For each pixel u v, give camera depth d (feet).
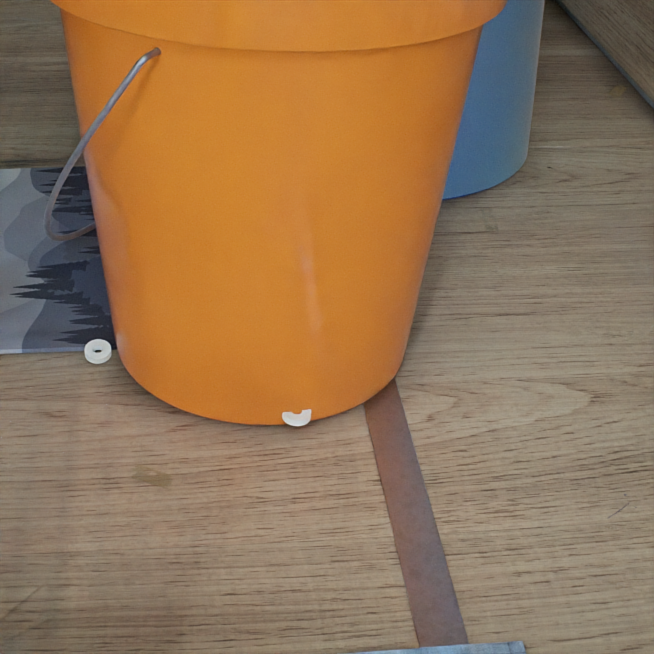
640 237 3.110
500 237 3.087
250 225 2.077
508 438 2.373
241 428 2.381
